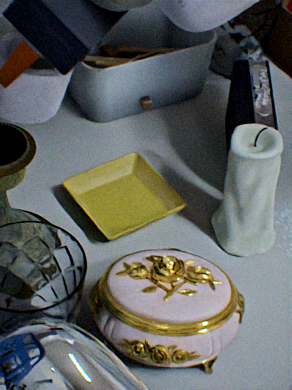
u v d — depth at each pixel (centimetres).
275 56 99.8
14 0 61.8
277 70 99.0
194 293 66.3
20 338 52.9
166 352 65.3
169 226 80.3
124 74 86.3
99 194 82.1
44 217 80.3
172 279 66.7
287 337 71.9
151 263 68.3
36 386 51.6
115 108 89.2
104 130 89.7
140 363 69.3
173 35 98.2
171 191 81.1
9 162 71.2
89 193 82.2
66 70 63.8
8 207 72.7
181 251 70.5
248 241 77.3
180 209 80.0
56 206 81.4
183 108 93.1
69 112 91.5
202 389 67.8
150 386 67.8
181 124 91.1
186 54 88.3
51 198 82.2
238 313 68.0
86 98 88.3
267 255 78.4
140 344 65.5
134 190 82.8
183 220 81.0
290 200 83.7
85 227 79.7
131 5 62.4
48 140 88.1
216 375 68.8
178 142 89.0
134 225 79.5
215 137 89.9
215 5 56.3
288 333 72.2
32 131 89.0
